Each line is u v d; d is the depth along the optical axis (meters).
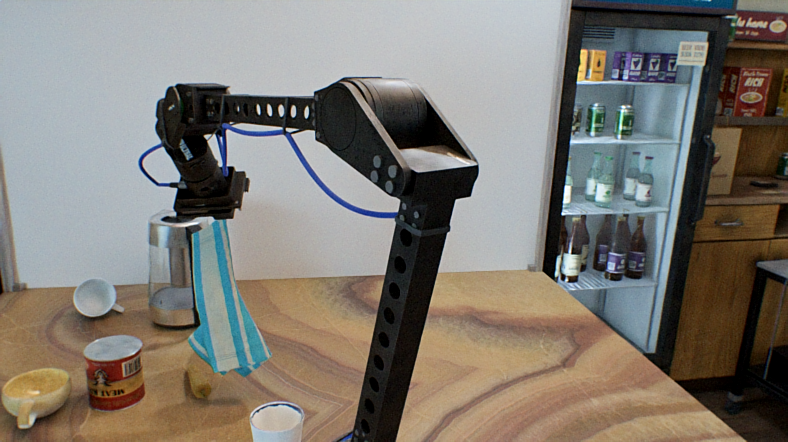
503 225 1.792
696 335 2.630
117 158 1.532
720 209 2.481
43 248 1.555
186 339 1.341
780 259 2.584
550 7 1.645
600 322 1.505
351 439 0.638
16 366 1.207
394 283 0.563
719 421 1.115
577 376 1.251
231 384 1.174
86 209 1.550
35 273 1.567
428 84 1.636
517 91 1.690
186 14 1.475
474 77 1.656
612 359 1.326
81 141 1.505
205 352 1.077
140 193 1.565
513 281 1.749
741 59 2.777
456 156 0.520
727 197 2.485
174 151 0.880
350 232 1.705
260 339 1.080
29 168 1.498
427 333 1.413
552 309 1.570
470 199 1.749
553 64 1.690
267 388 1.165
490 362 1.293
